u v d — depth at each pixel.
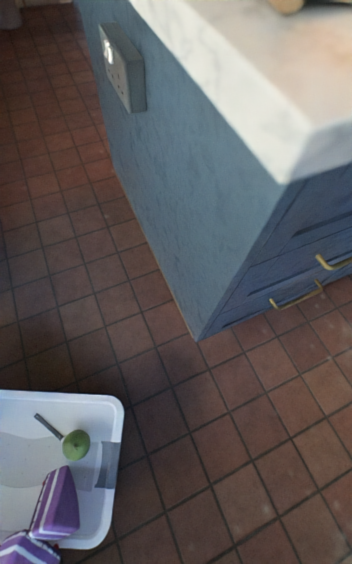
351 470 0.809
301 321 1.023
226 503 0.761
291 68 0.152
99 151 1.418
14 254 1.108
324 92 0.142
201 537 0.725
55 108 1.575
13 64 1.777
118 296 1.040
